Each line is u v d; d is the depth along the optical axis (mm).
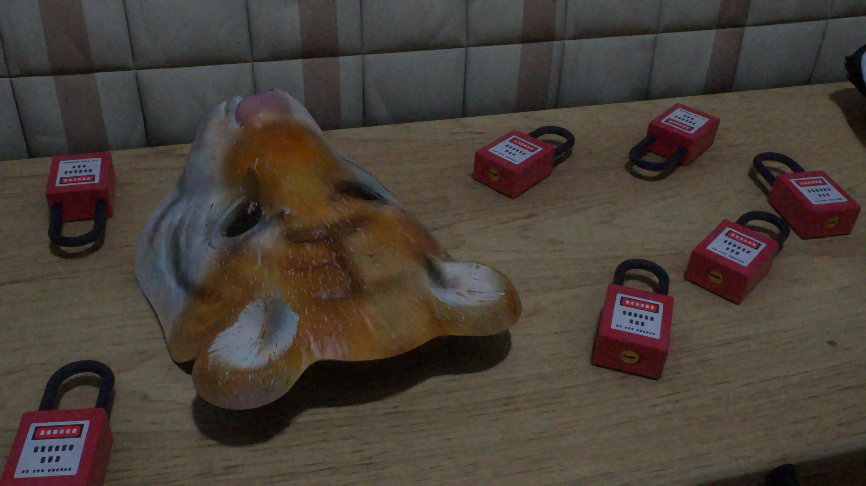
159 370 478
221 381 417
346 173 545
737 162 684
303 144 526
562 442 451
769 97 776
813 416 473
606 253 581
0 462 424
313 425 452
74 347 489
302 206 494
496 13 730
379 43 714
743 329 527
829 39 833
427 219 603
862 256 592
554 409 469
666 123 679
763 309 543
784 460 450
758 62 825
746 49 813
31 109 661
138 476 421
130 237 571
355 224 490
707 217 621
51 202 569
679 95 821
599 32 762
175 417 452
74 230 574
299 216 486
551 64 767
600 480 432
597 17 756
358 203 498
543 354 502
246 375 416
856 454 463
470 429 455
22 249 556
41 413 419
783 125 736
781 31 813
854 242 605
